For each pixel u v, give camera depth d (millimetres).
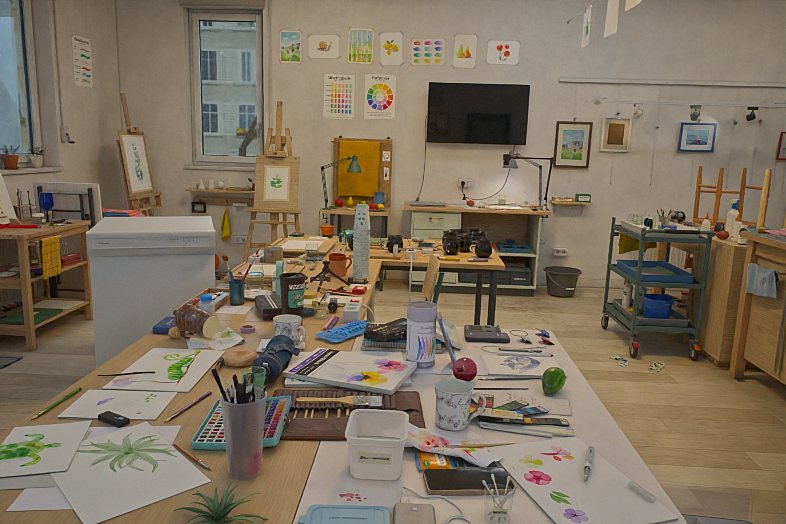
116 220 3466
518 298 5573
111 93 5862
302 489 1074
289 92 5934
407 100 5889
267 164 5497
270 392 1485
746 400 3405
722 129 5784
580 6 5649
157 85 5989
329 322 2047
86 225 4399
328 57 5851
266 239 6218
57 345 3955
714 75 5699
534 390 1547
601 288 6085
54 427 1271
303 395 1447
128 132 5554
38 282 4682
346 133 5978
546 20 5688
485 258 3291
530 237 5874
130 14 5878
